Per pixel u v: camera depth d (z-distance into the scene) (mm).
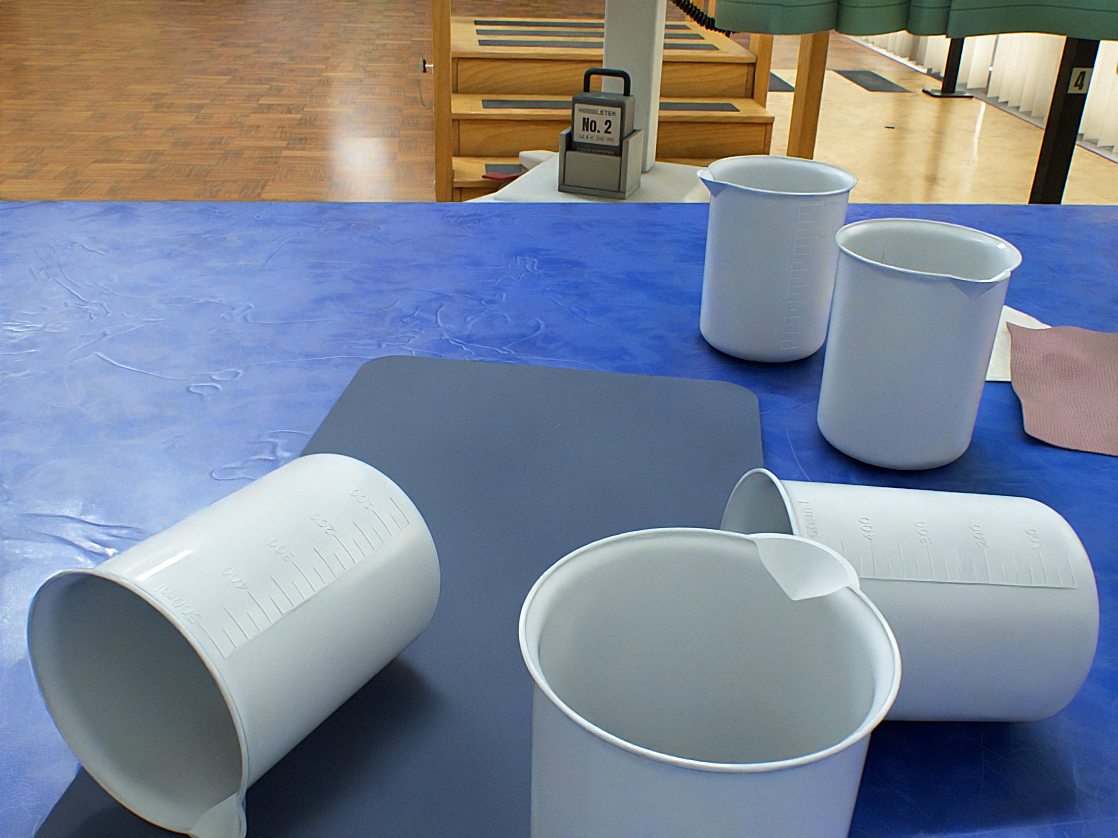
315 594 345
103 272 803
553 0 6202
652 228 940
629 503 531
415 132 3229
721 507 531
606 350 705
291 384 647
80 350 680
